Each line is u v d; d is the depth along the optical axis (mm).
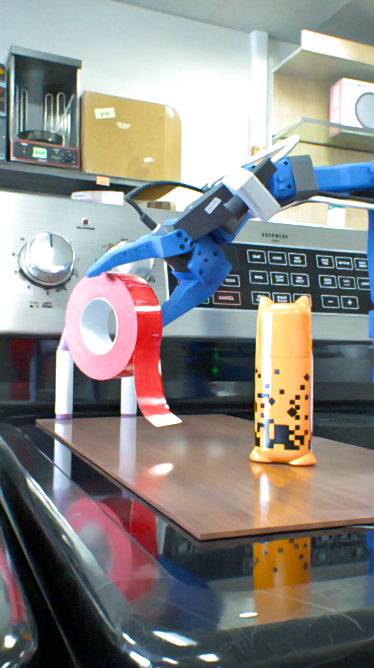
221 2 3314
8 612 175
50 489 326
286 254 832
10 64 2748
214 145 3542
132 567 212
